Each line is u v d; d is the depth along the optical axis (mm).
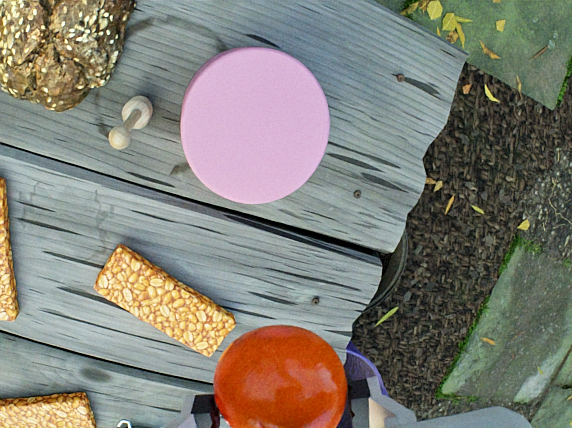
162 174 359
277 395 190
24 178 333
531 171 1419
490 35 1236
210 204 390
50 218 350
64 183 342
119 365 410
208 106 293
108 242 367
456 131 1313
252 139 307
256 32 340
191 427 205
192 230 380
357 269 426
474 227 1435
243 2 329
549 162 1426
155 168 356
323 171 386
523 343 1670
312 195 392
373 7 352
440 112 395
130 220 366
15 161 327
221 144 303
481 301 1541
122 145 239
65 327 382
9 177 330
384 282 1148
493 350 1638
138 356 406
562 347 1746
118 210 361
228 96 294
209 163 305
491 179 1393
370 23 356
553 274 1589
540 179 1438
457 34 1210
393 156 397
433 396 1644
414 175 407
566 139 1414
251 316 416
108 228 364
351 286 430
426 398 1638
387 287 1132
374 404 202
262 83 296
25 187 336
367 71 369
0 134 318
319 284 421
